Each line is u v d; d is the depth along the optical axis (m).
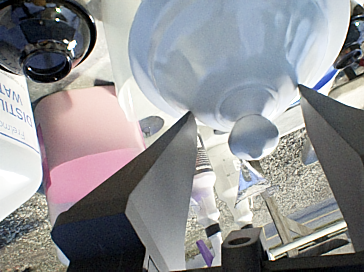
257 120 0.151
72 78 0.556
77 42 0.366
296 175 5.423
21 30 0.333
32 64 0.359
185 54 0.161
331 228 1.589
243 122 0.153
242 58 0.153
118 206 0.115
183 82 0.169
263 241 0.110
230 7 0.151
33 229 3.280
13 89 0.422
